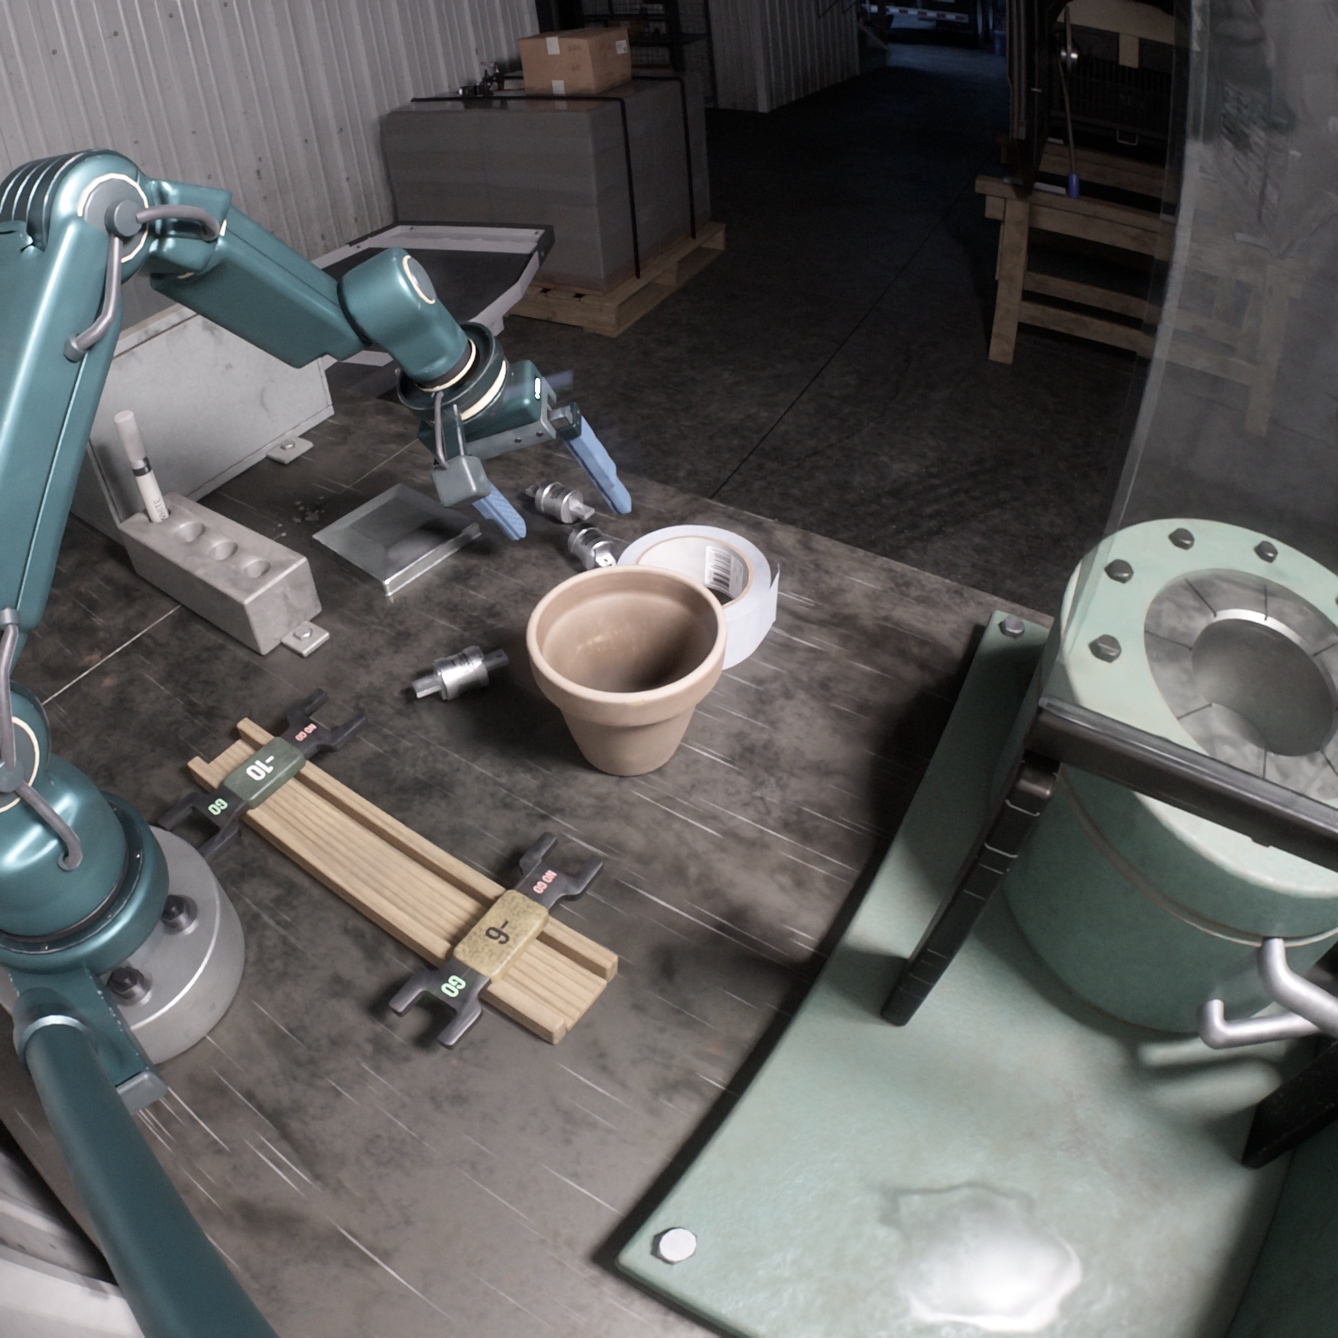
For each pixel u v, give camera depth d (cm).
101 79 254.0
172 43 265.1
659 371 275.5
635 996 40.3
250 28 286.0
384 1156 35.2
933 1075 29.9
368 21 321.6
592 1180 32.4
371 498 83.0
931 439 219.4
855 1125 29.3
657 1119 34.3
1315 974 23.3
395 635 67.0
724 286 324.8
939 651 54.3
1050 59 281.9
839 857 44.0
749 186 434.2
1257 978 20.7
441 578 71.7
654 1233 27.7
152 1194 16.7
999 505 191.0
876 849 43.6
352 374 138.2
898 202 390.3
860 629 57.9
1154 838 23.8
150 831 42.9
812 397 247.7
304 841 50.2
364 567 72.3
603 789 52.0
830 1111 30.3
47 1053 24.6
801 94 646.0
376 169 350.4
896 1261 23.2
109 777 59.4
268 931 47.5
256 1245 31.7
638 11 624.1
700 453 233.7
